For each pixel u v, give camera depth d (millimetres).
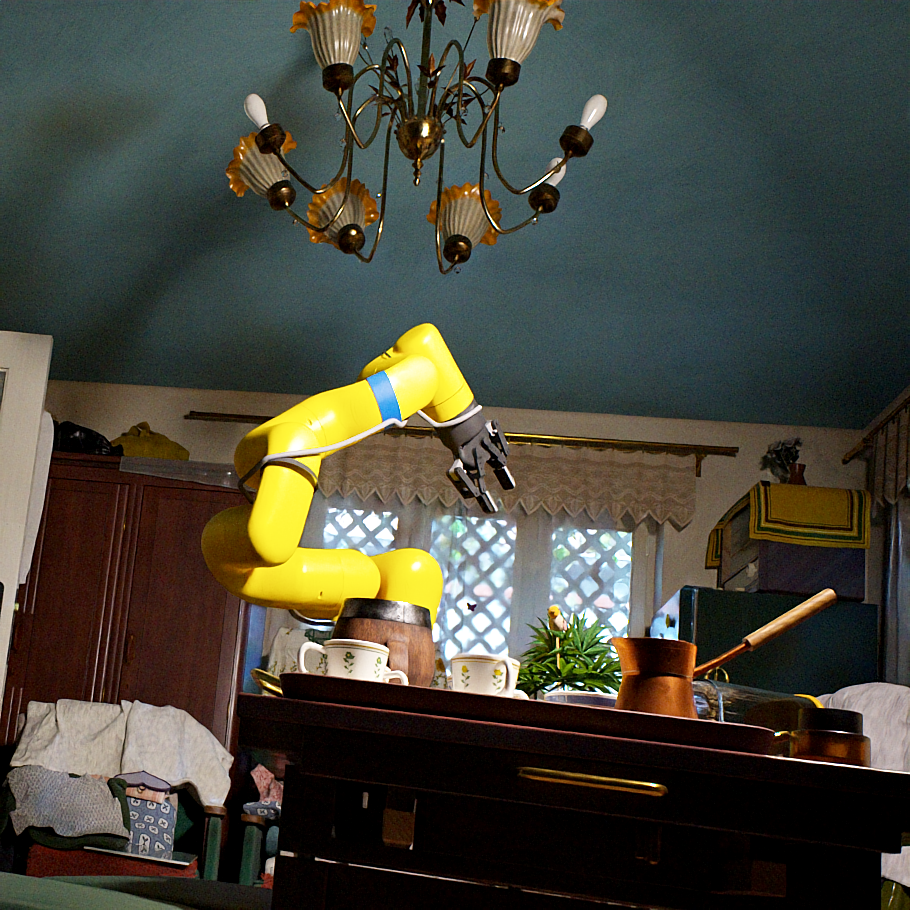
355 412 1855
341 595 1859
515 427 5566
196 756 4377
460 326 4815
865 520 4594
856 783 1009
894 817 1004
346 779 1102
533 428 5548
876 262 3926
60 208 4361
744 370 4828
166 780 4157
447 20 3116
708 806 1035
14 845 3850
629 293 4359
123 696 5053
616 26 3048
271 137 2533
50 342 4405
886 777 1006
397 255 4336
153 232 4434
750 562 4766
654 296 4354
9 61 3556
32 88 3671
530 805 1074
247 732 1128
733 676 4563
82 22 3336
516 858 1164
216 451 5840
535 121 3470
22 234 4598
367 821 1464
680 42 3070
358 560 1878
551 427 5532
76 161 4037
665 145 3490
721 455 5352
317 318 4934
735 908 1116
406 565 1899
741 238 3904
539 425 5545
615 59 3167
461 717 1095
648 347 4754
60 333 5472
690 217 3830
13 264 4858
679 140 3458
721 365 4814
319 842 1205
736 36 3021
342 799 1517
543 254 4182
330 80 2413
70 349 5638
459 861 1174
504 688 1110
